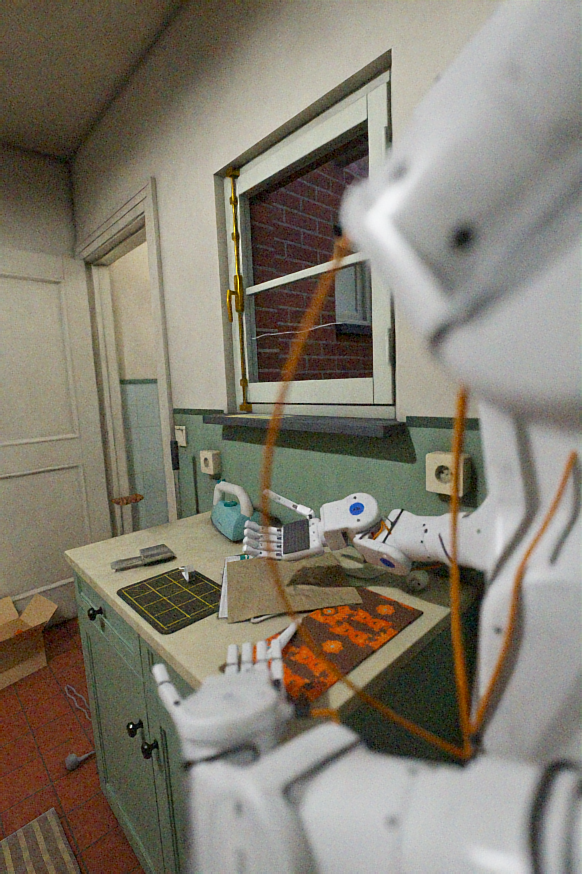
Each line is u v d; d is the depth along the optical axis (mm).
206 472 1540
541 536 313
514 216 146
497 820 174
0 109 1855
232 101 1248
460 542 614
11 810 1277
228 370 1452
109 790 1189
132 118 1721
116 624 961
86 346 2337
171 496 1821
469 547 588
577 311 116
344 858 208
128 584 941
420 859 185
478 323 137
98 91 1778
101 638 1038
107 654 1017
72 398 2303
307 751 274
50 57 1577
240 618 779
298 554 829
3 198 2129
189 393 1638
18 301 2094
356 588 874
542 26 129
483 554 560
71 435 2310
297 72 1052
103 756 1195
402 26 838
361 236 173
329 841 216
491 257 155
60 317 2242
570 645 290
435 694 761
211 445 1564
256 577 928
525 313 125
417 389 914
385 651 672
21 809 1279
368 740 286
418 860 186
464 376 141
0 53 1543
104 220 1997
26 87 1729
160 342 1727
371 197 176
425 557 697
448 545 636
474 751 342
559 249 121
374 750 630
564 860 156
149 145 1643
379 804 213
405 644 688
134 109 1700
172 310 1659
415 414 925
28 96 1783
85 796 1318
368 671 628
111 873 1098
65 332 2257
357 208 176
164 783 837
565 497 326
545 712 305
